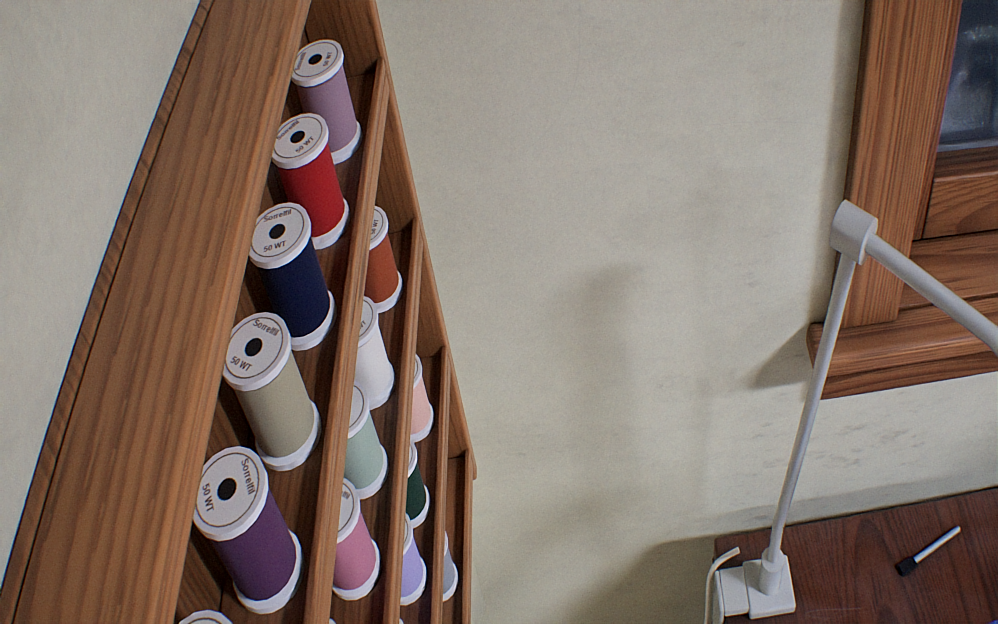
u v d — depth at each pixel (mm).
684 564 1024
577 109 650
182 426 224
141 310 253
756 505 956
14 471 215
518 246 728
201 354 238
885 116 632
